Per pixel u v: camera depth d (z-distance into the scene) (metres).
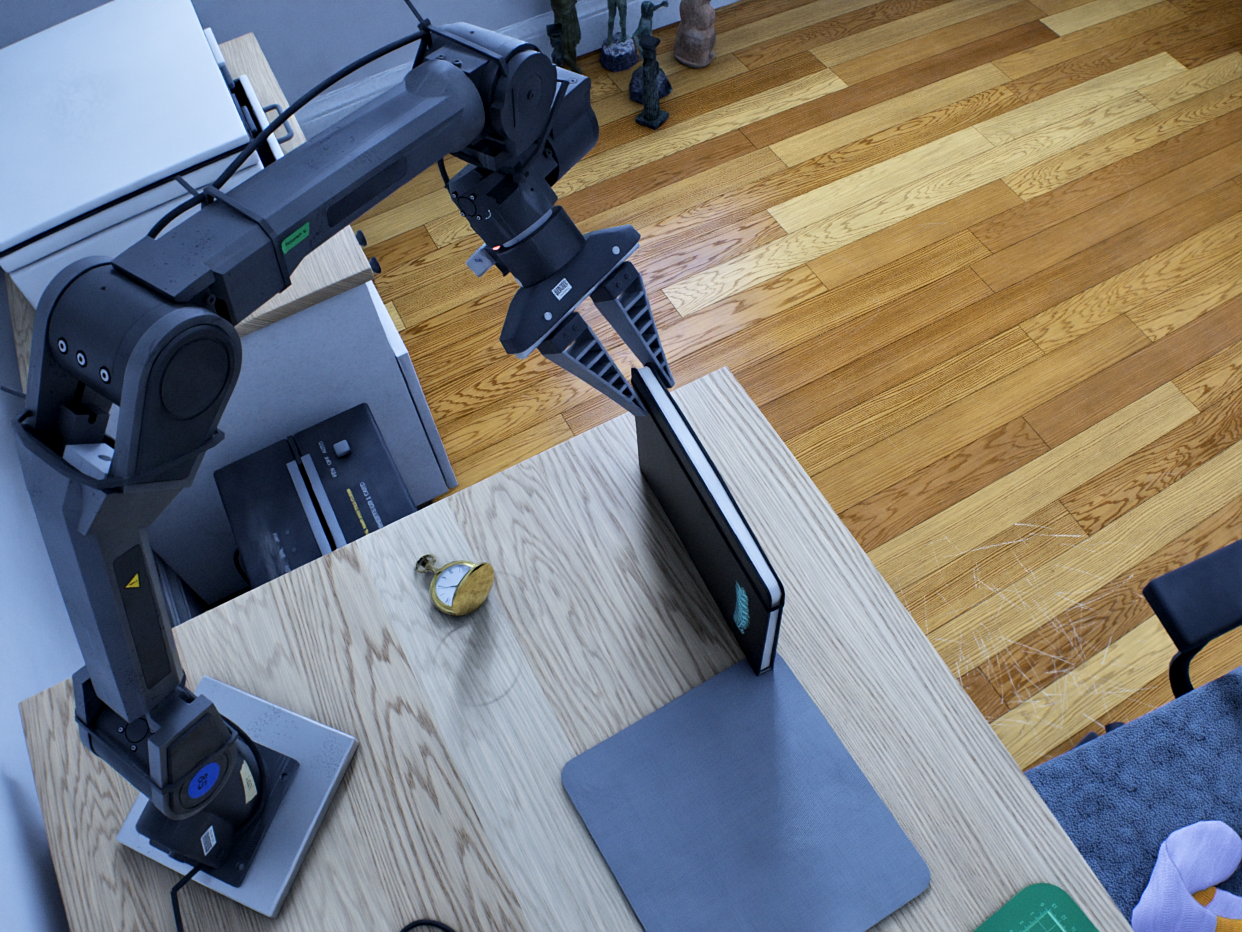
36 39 1.201
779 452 0.846
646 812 0.689
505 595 0.788
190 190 0.481
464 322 1.901
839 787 0.691
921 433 1.718
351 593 0.795
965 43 2.305
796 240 1.973
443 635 0.773
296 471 1.227
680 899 0.657
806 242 1.969
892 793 0.691
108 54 1.162
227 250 0.450
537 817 0.695
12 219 1.007
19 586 0.947
